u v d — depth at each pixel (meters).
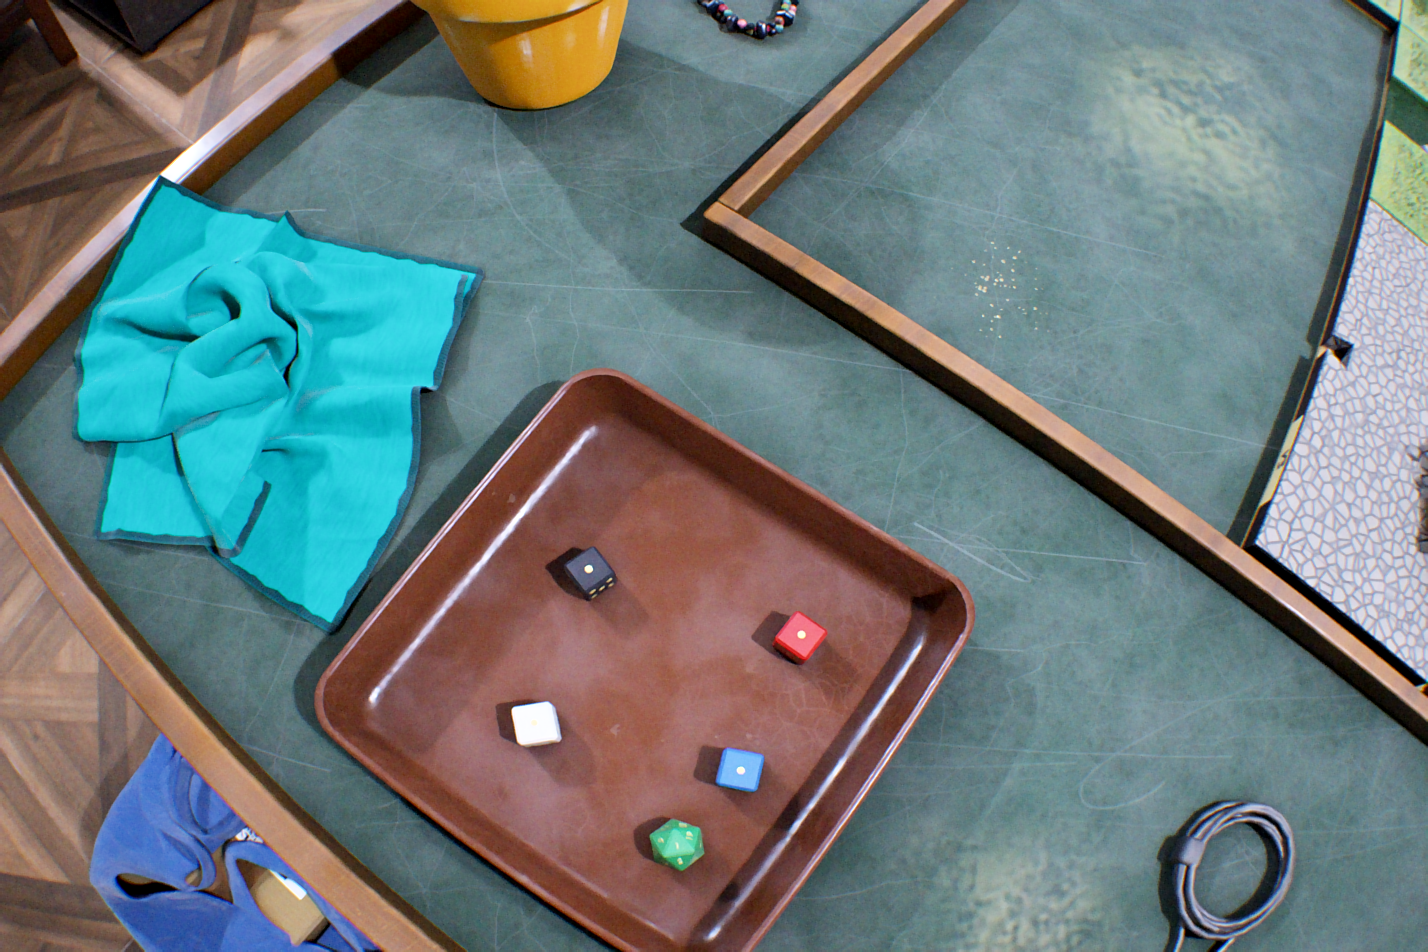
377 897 0.319
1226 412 0.439
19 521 0.381
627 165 0.498
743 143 0.505
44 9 1.472
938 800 0.360
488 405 0.436
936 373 0.435
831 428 0.432
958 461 0.426
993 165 0.504
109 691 1.078
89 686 1.079
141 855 0.790
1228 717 0.370
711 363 0.446
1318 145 0.530
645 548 0.403
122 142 1.504
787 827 0.352
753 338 0.452
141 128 1.518
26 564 1.150
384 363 0.437
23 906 0.924
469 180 0.493
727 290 0.464
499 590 0.394
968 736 0.372
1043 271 0.473
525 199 0.487
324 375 0.439
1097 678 0.381
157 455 0.419
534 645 0.384
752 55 0.537
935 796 0.361
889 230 0.481
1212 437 0.432
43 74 1.615
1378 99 0.561
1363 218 0.481
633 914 0.334
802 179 0.495
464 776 0.359
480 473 0.421
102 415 0.418
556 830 0.351
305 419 0.424
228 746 0.347
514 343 0.450
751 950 0.304
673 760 0.364
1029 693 0.379
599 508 0.411
